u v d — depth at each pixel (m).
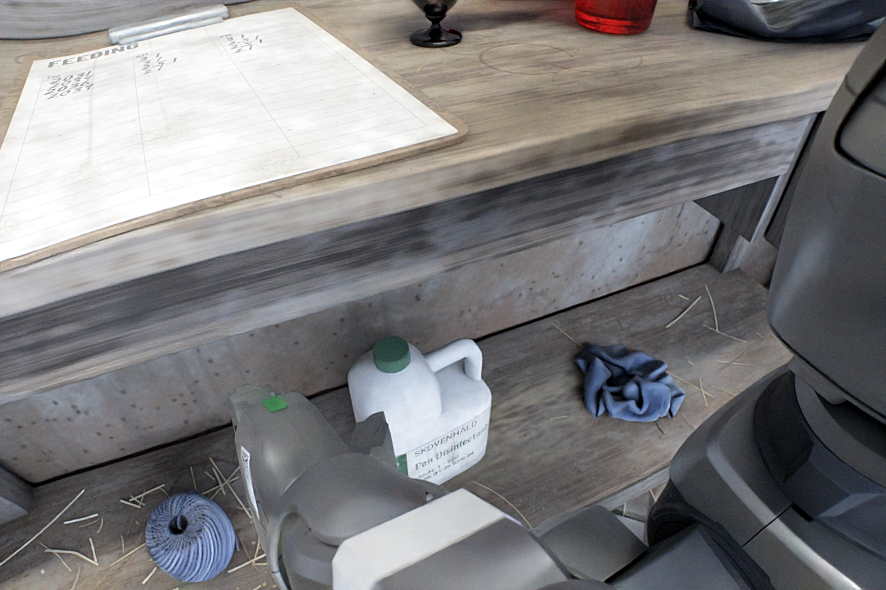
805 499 0.191
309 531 0.149
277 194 0.205
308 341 0.821
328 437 0.210
